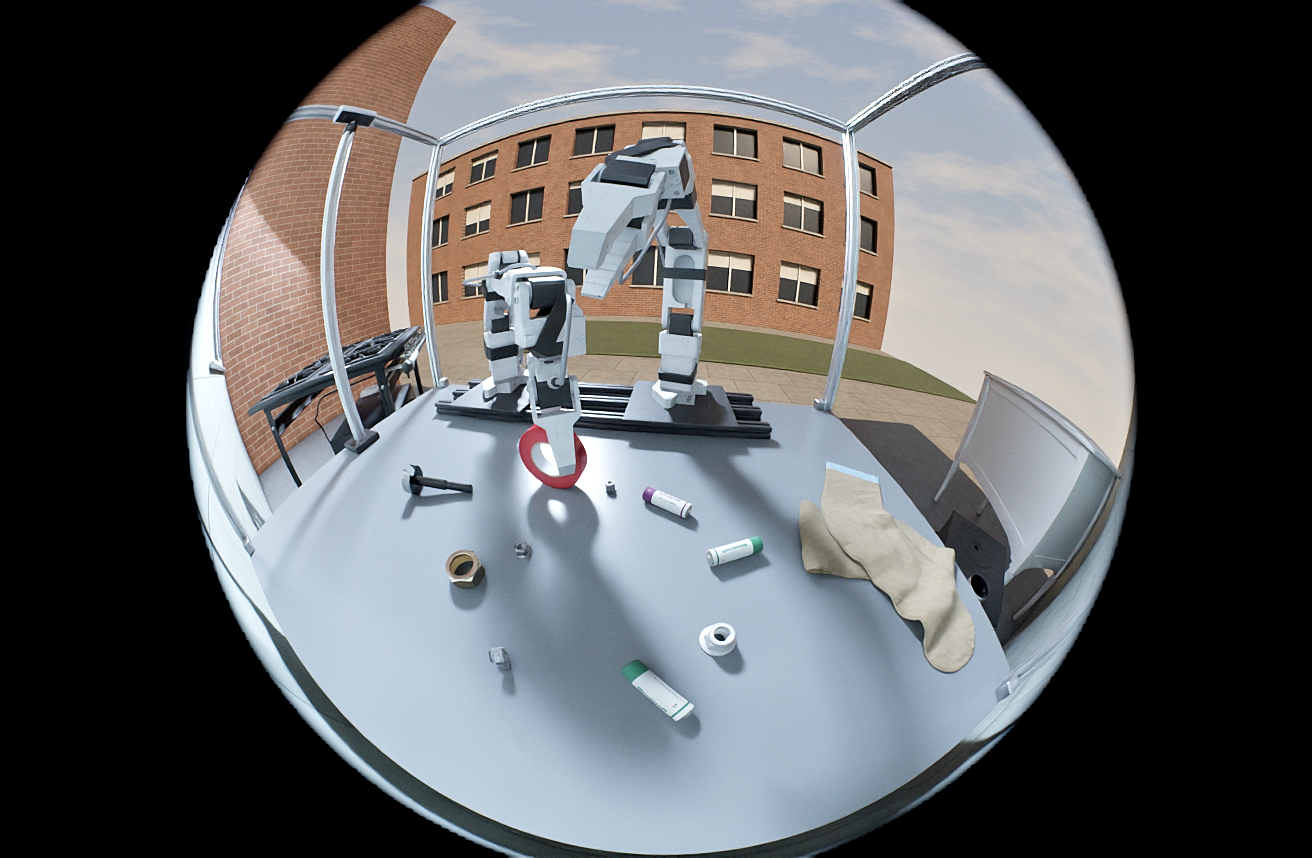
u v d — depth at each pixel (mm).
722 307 8570
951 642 77
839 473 317
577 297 8749
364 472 230
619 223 118
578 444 265
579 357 4054
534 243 7938
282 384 338
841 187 6094
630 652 134
